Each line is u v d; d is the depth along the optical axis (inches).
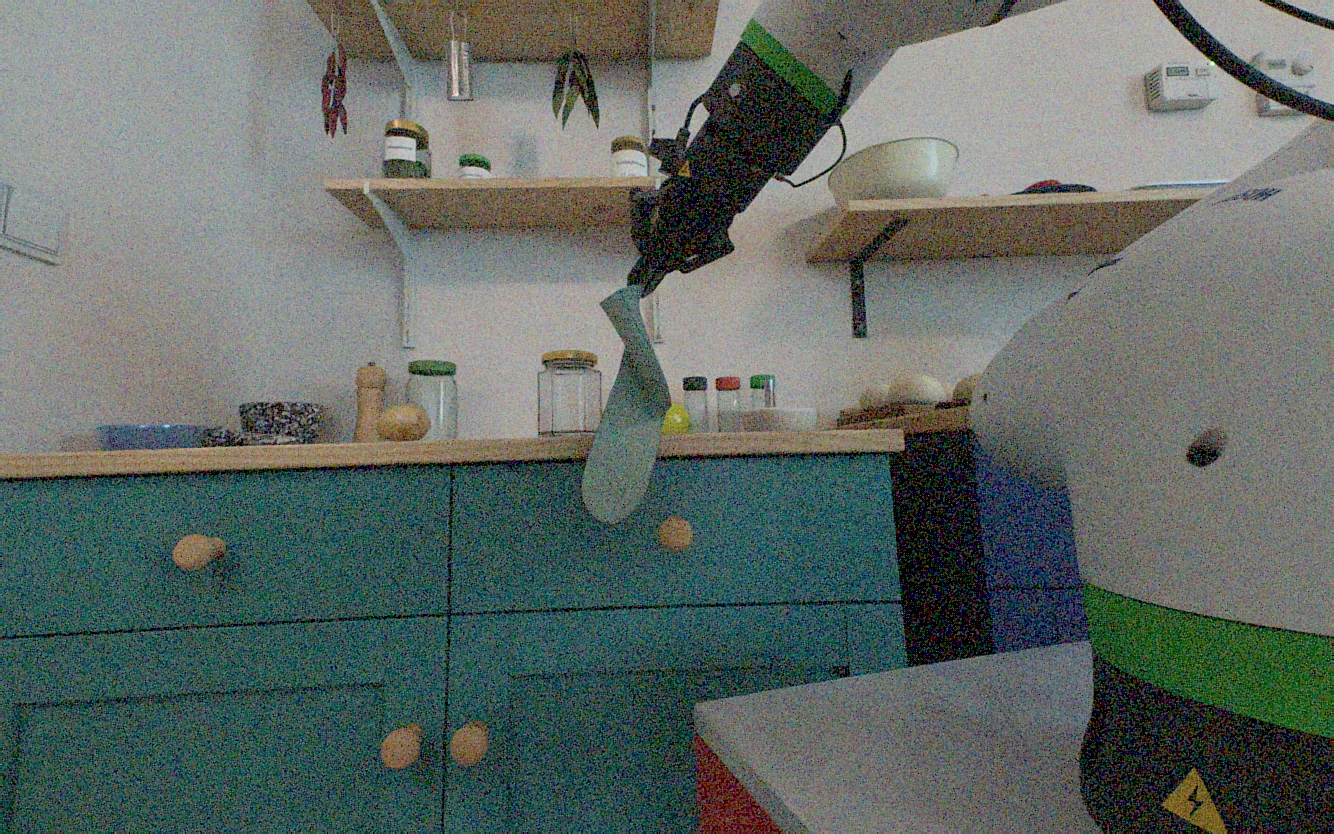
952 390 35.18
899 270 43.22
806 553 22.98
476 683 22.29
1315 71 45.29
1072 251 42.63
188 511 22.89
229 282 39.04
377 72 44.47
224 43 39.58
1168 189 34.55
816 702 13.86
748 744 11.93
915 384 30.94
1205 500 7.94
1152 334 8.50
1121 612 9.08
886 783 10.53
